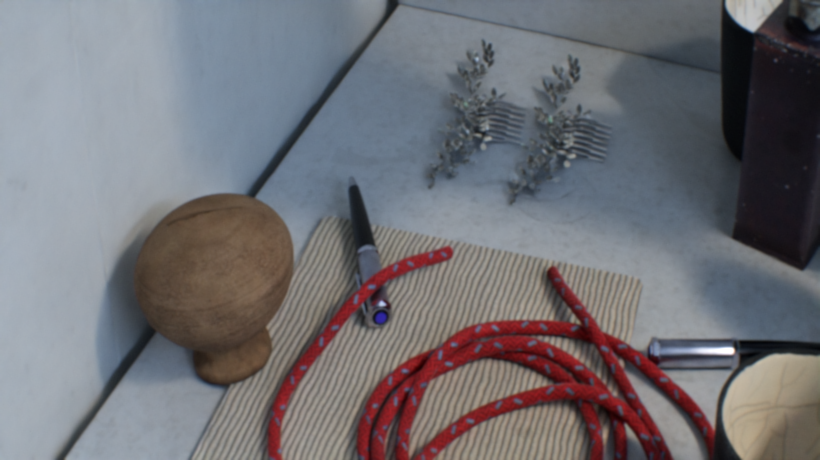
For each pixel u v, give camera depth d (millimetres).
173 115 779
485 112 929
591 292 782
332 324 745
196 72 796
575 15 1000
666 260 809
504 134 911
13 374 662
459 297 781
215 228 695
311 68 956
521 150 901
